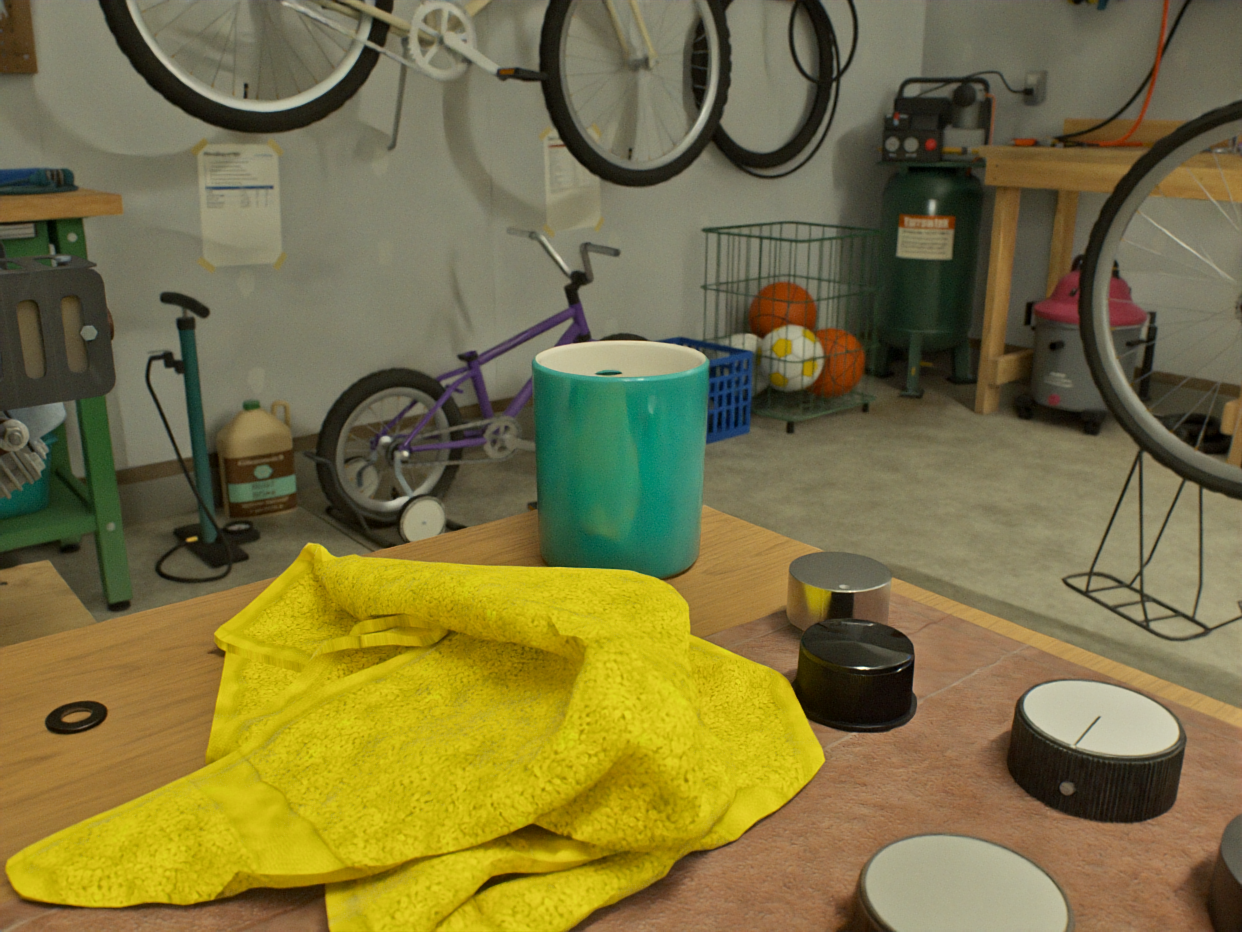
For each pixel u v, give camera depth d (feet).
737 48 12.201
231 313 9.365
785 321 12.445
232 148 9.044
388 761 1.008
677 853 0.982
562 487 1.597
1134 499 9.796
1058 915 0.839
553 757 0.882
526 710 1.023
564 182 11.182
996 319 12.259
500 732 0.988
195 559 8.511
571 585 1.156
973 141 12.865
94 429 7.213
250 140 9.123
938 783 1.119
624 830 0.901
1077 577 8.141
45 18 7.958
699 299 12.719
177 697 1.306
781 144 12.959
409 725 1.075
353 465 9.458
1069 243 12.864
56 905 0.941
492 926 0.870
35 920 0.922
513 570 1.239
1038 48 12.931
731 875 0.984
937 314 13.151
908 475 10.475
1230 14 11.215
